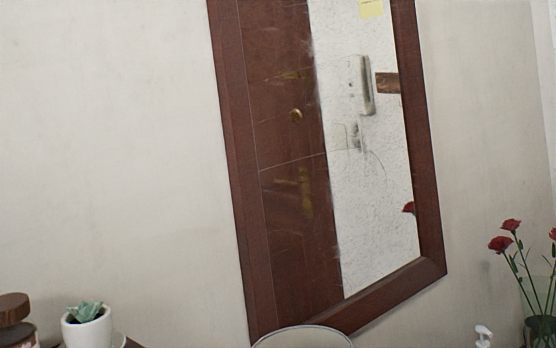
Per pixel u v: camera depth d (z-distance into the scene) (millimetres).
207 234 1253
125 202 1155
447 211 1693
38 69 1076
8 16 1051
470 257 1741
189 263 1226
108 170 1140
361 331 1485
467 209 1745
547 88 1978
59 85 1096
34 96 1069
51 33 1092
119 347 1014
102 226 1127
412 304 1593
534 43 1989
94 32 1138
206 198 1257
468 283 1730
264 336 1217
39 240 1061
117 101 1157
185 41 1248
